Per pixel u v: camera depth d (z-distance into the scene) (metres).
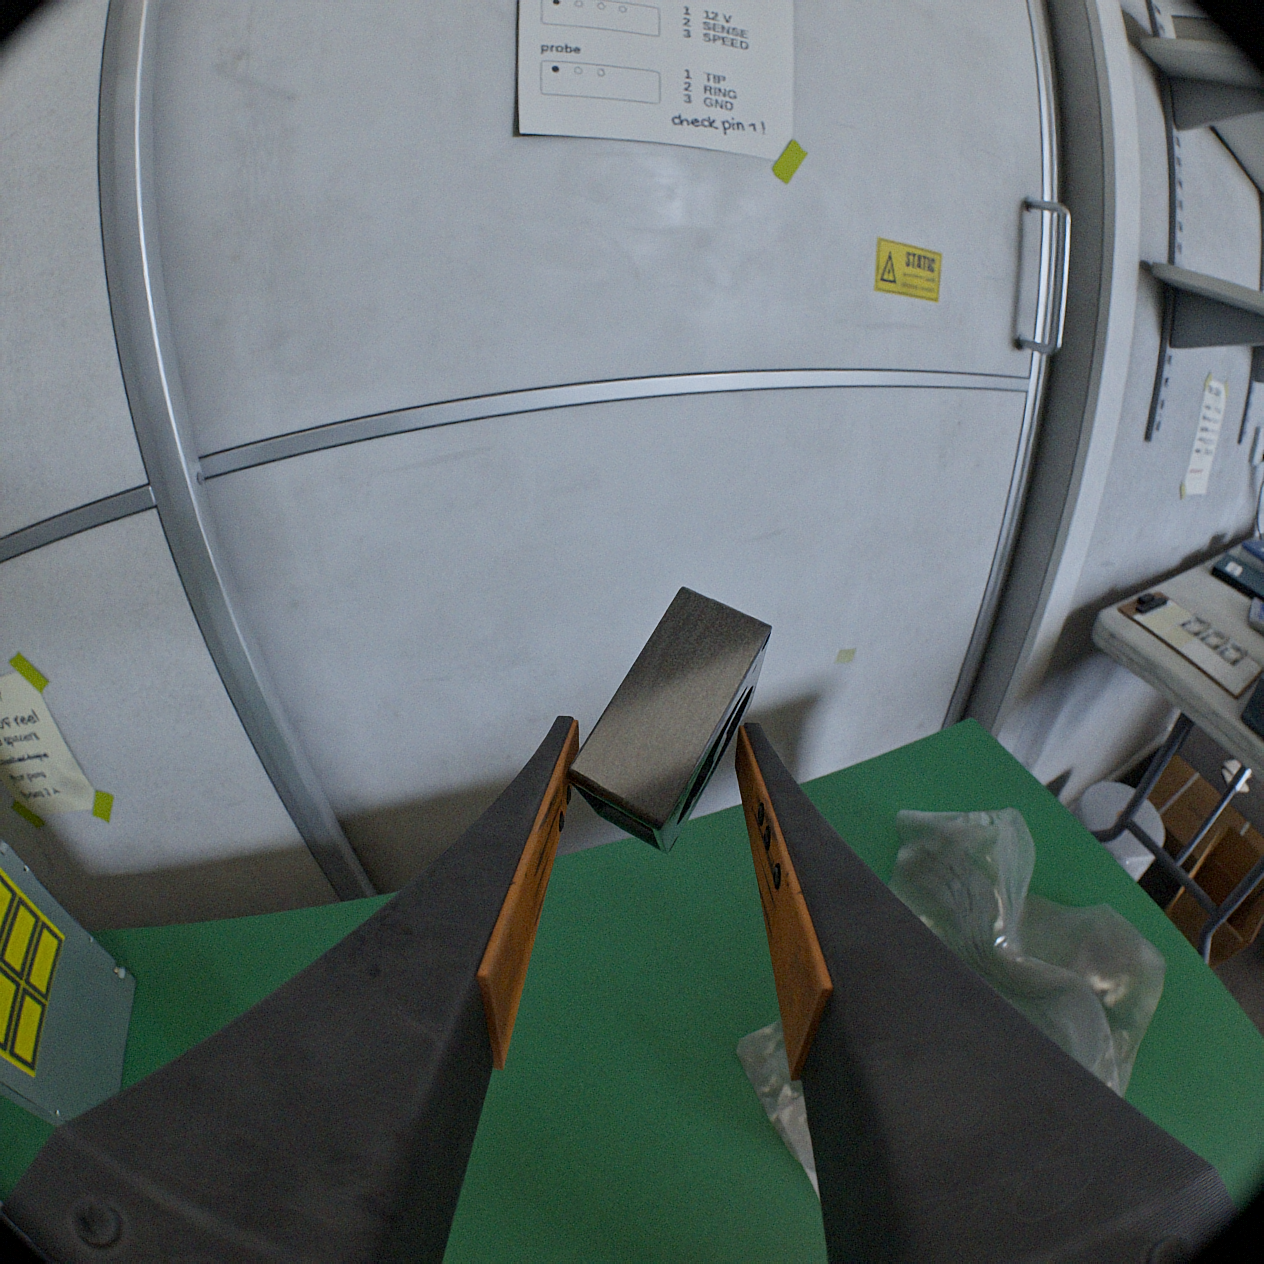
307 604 0.423
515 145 0.308
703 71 0.307
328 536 0.404
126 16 0.128
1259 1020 0.595
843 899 0.066
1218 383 0.617
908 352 0.484
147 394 0.270
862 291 0.439
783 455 0.498
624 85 0.301
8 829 0.360
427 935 0.059
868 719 0.739
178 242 0.262
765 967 0.358
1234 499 0.844
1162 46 0.236
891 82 0.337
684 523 0.501
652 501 0.480
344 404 0.363
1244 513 0.914
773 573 0.560
